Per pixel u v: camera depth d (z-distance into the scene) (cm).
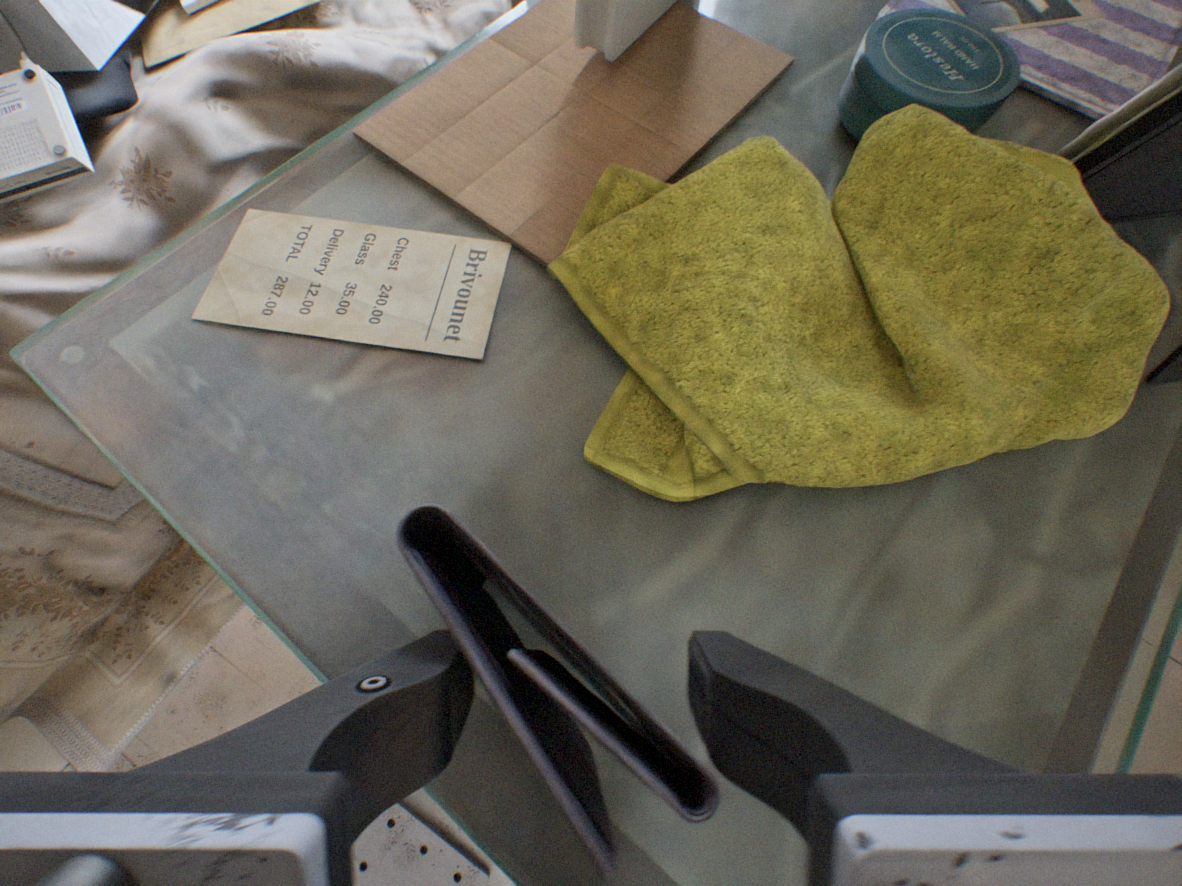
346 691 9.3
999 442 21.4
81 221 62.3
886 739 7.9
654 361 23.5
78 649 87.7
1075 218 20.7
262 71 68.2
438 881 41.4
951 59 28.9
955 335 23.0
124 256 64.4
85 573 81.8
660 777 10.4
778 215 24.2
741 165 24.8
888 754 7.5
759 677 9.9
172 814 5.2
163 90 64.4
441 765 10.3
